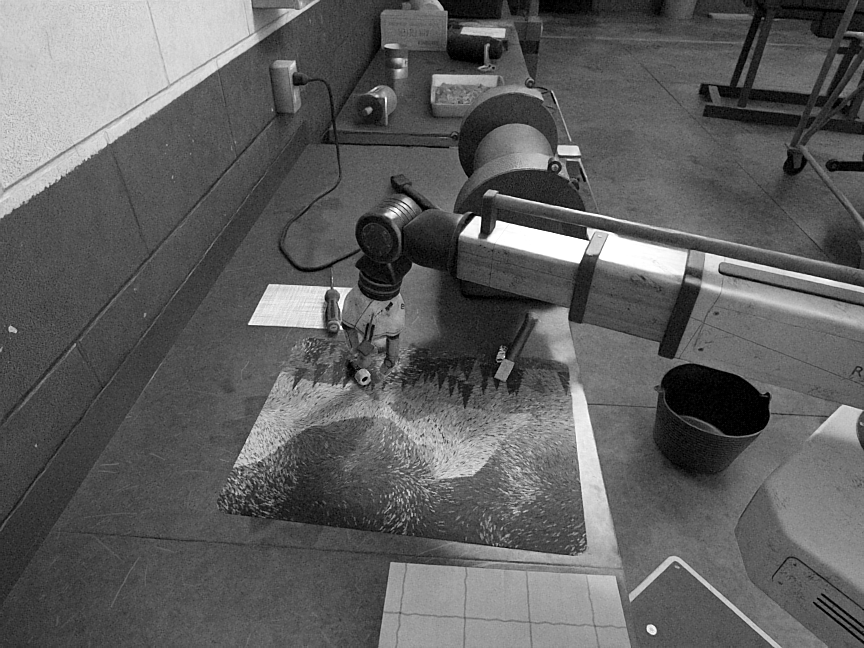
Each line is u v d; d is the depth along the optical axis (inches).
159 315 35.03
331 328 37.75
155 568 24.79
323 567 24.96
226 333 38.01
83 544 25.63
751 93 200.64
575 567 25.14
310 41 66.53
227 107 44.19
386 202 26.83
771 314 19.91
